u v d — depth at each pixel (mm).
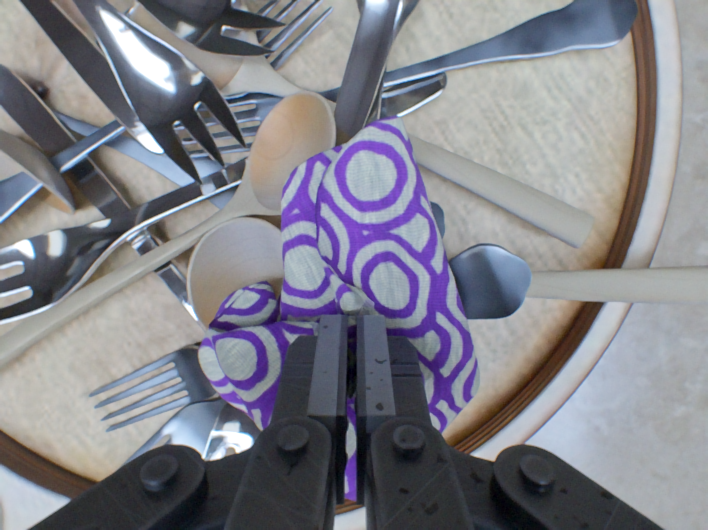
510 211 148
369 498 73
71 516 59
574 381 157
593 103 165
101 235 154
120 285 153
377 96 148
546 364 169
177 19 147
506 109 166
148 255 153
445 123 167
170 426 173
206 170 168
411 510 61
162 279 157
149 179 171
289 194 124
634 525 59
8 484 164
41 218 172
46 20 150
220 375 149
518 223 168
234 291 147
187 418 173
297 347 103
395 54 166
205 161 168
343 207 117
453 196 168
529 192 146
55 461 177
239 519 59
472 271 114
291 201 124
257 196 145
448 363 117
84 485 173
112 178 171
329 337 100
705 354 174
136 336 174
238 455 75
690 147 170
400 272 114
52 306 154
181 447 70
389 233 114
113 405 175
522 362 171
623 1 149
